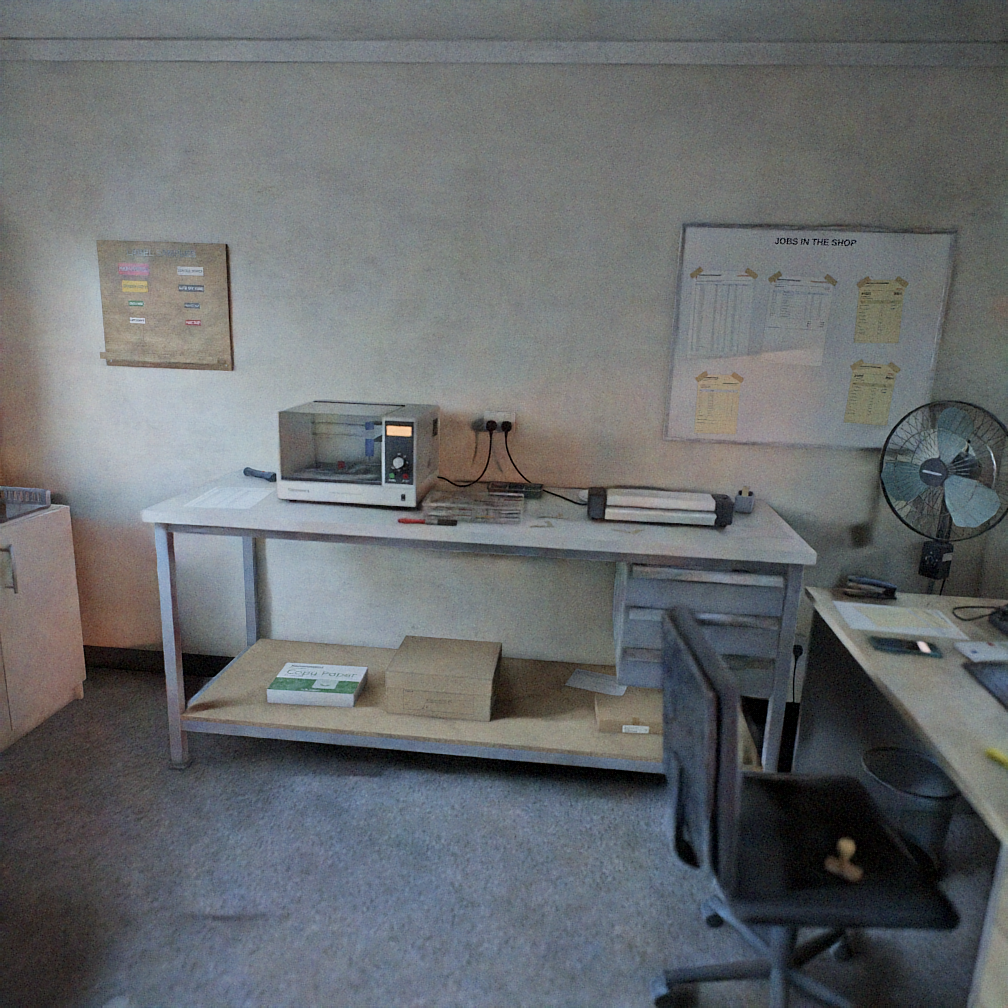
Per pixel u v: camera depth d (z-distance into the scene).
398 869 2.132
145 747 2.678
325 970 1.795
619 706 2.587
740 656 2.271
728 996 1.766
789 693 2.965
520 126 2.603
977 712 1.621
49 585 2.741
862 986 1.806
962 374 2.637
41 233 2.858
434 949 1.867
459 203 2.680
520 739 2.445
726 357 2.691
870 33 2.337
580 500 2.675
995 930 1.304
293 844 2.217
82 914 1.933
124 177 2.779
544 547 2.258
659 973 1.822
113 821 2.287
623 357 2.742
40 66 2.721
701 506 2.360
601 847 2.253
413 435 2.383
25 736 2.718
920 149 2.494
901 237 2.547
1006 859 1.285
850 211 2.557
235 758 2.632
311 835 2.258
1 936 1.857
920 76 2.447
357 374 2.855
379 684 2.775
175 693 2.496
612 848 2.250
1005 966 1.269
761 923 1.420
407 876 2.107
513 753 2.424
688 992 1.772
